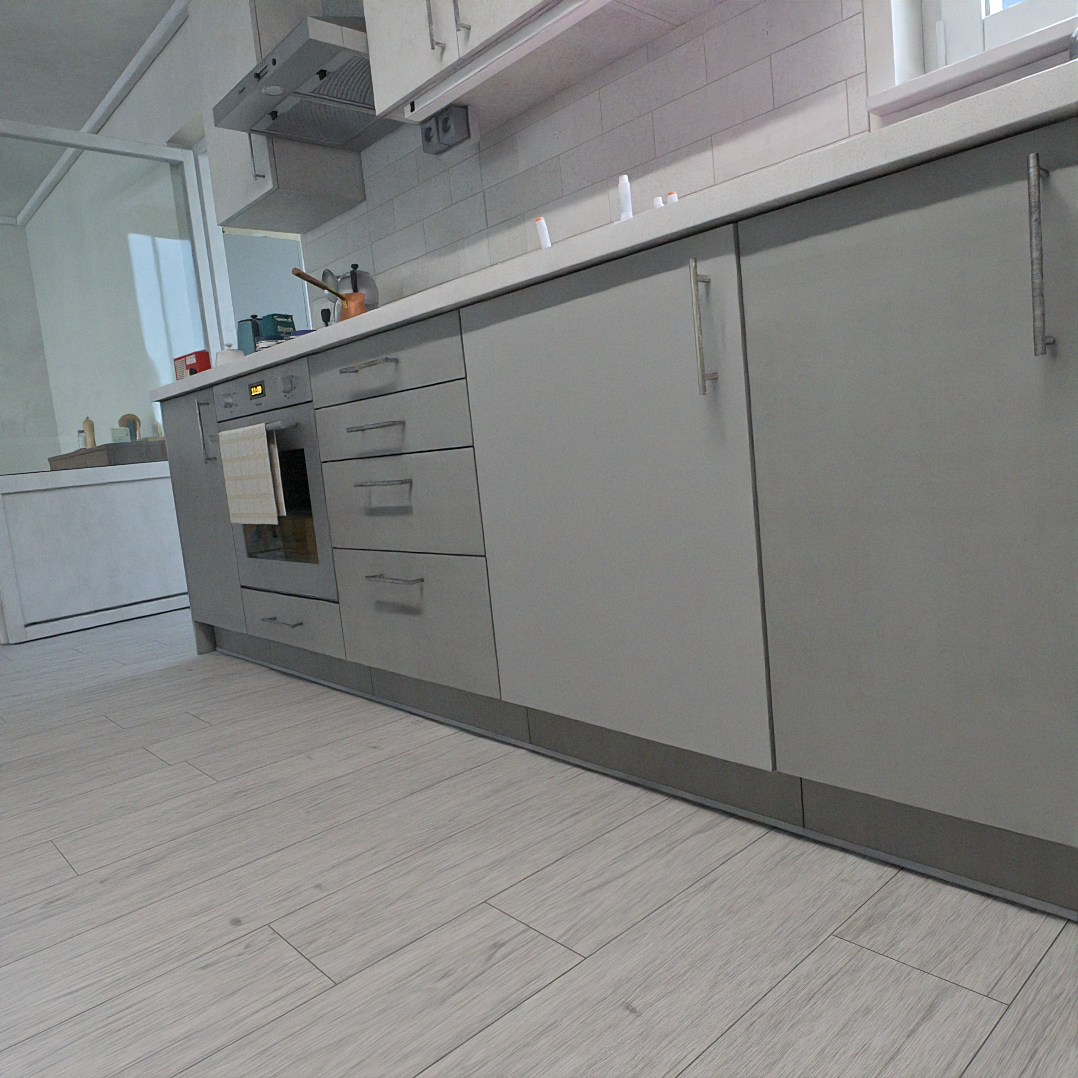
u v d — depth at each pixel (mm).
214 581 2618
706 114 1742
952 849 1039
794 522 1066
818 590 1055
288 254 4388
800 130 1596
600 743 1492
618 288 1219
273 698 2206
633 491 1257
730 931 994
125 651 3020
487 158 2262
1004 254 842
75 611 3547
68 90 4167
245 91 2220
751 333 1071
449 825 1353
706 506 1160
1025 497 861
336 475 1934
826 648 1059
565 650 1430
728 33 1676
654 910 1054
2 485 3335
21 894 1262
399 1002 926
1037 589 866
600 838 1258
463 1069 815
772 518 1089
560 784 1470
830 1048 794
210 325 3930
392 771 1610
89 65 3941
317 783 1587
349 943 1049
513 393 1430
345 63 2101
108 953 1080
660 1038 830
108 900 1218
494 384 1465
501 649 1567
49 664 2926
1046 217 810
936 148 849
